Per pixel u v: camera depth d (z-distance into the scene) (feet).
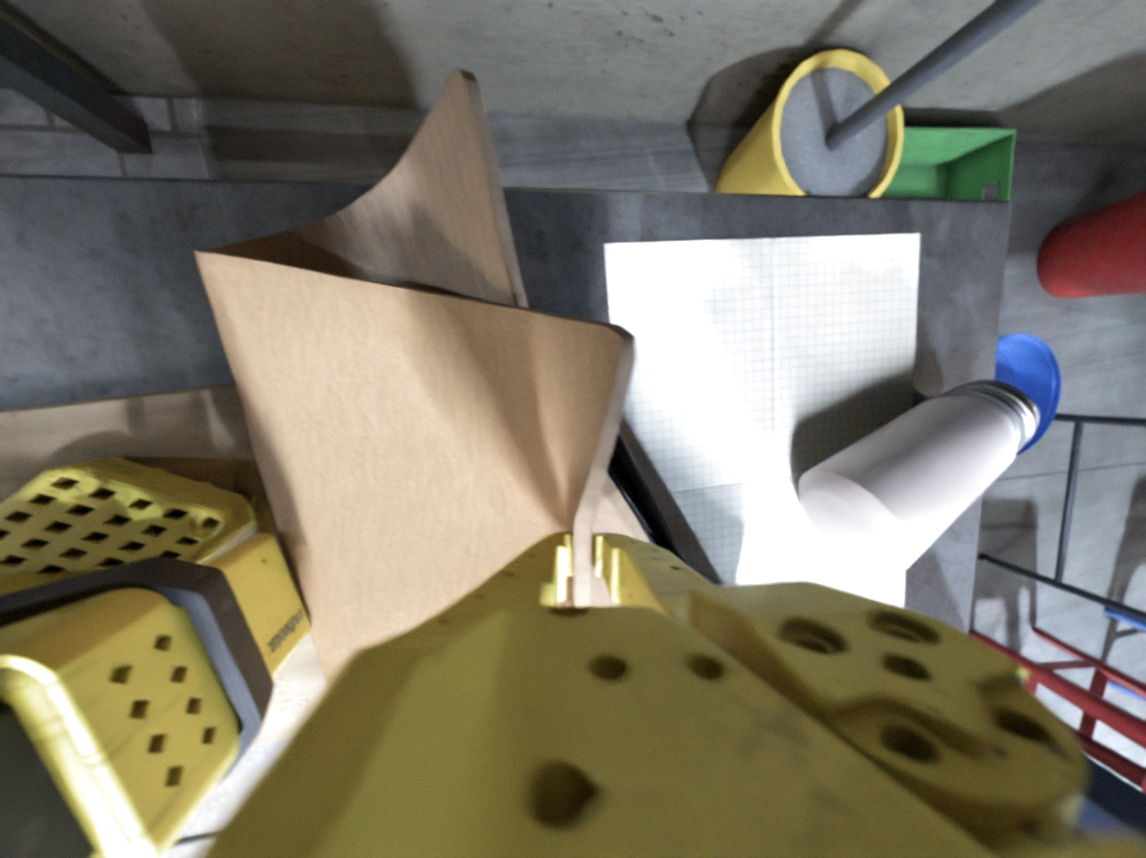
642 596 0.265
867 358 0.716
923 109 3.290
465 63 2.570
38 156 2.636
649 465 0.671
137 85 2.606
